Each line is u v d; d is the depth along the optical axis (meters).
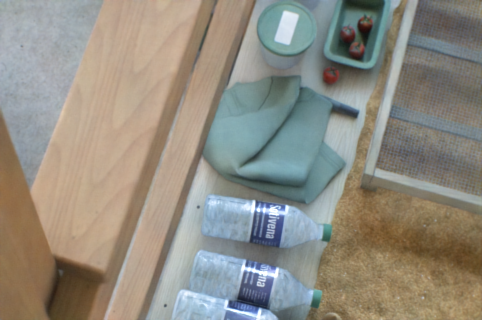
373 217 1.974
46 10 3.026
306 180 1.995
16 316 0.620
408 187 1.910
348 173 2.004
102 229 0.967
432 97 2.045
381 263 1.947
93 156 0.987
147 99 1.004
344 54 2.073
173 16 1.029
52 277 0.964
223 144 1.981
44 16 3.021
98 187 0.978
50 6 3.030
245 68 2.065
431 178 1.996
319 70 2.065
